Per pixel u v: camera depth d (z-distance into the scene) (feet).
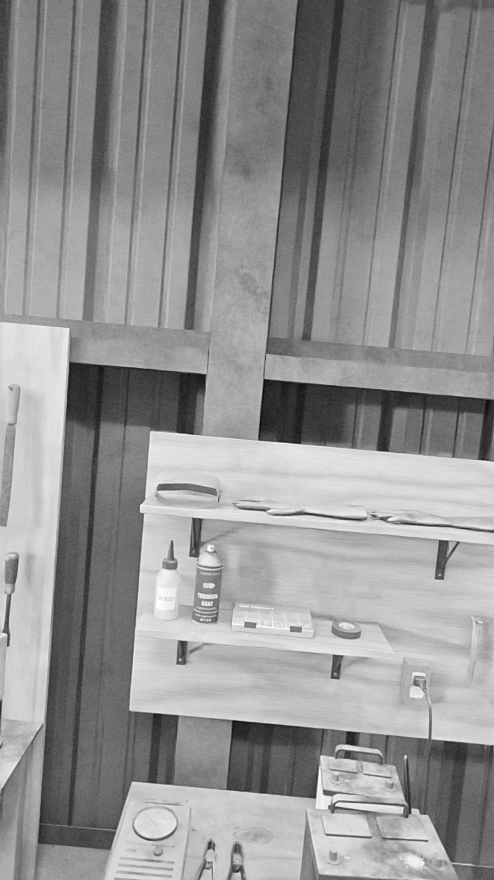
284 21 4.752
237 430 5.033
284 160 5.477
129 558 5.812
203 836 4.717
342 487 5.001
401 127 5.437
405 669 5.044
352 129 5.460
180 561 5.075
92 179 5.533
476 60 5.380
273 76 4.788
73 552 5.881
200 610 4.694
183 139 5.472
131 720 5.971
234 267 4.919
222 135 5.495
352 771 4.848
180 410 5.718
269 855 4.585
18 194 5.538
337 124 5.442
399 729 5.173
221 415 5.024
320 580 5.072
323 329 5.600
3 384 4.953
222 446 4.987
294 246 5.542
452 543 5.028
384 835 3.958
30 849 5.298
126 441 5.716
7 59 5.539
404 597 5.073
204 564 4.661
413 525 4.578
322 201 5.522
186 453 4.996
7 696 5.182
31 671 5.160
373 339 5.602
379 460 4.977
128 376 5.673
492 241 5.510
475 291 5.566
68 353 4.949
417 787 5.989
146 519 5.049
